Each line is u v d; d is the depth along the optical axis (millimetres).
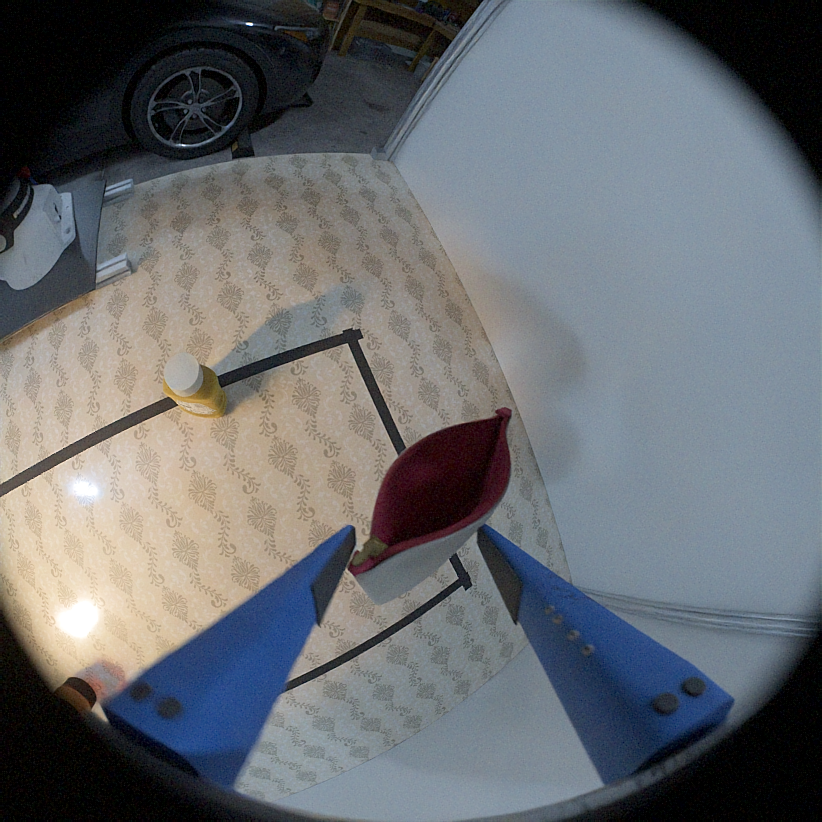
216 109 852
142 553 274
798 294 137
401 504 176
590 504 545
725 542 291
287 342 440
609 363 427
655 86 152
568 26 164
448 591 486
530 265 480
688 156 183
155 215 340
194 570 309
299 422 429
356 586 417
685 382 323
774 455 210
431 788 231
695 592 343
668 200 241
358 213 545
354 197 549
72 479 233
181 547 308
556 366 520
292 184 485
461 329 606
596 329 426
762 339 201
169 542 300
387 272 550
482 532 132
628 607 468
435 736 361
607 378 439
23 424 188
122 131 576
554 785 173
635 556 468
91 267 252
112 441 282
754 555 238
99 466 264
